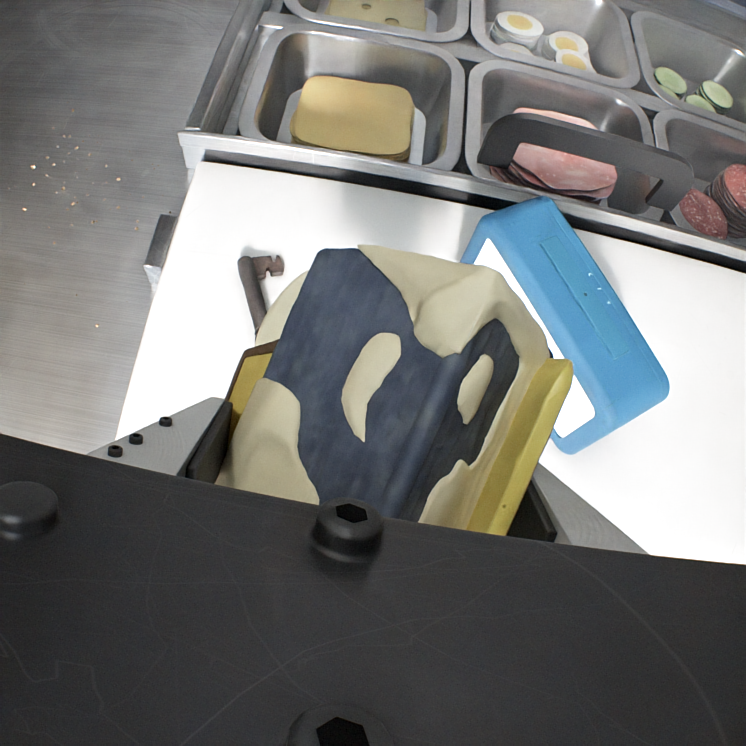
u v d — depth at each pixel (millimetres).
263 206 389
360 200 400
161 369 341
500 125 366
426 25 598
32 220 388
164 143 423
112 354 361
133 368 360
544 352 129
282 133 517
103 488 52
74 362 356
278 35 482
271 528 53
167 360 344
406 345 114
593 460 354
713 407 379
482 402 118
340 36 491
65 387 350
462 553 55
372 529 51
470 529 125
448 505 118
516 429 123
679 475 358
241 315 360
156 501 52
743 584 57
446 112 473
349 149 475
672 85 599
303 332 128
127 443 102
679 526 346
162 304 356
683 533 344
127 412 330
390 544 54
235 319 358
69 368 354
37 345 357
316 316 127
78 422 343
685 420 372
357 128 485
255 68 465
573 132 360
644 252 417
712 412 377
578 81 509
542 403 114
